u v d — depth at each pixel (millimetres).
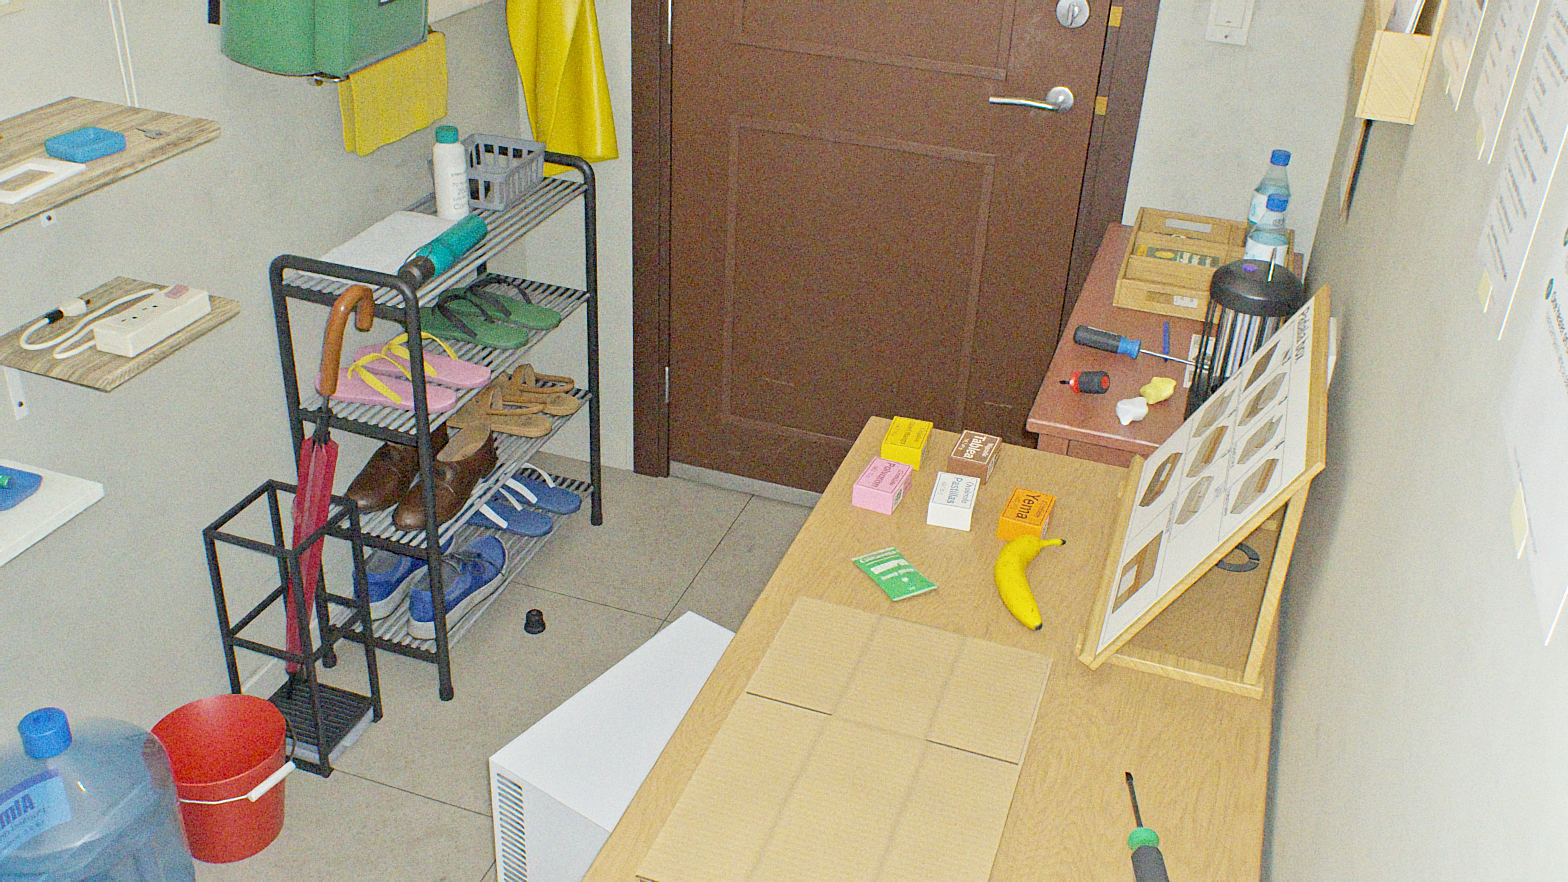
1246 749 1403
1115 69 2551
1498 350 779
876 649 1501
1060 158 2670
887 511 1739
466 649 2740
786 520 3185
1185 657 1526
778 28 2734
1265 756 1396
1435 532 848
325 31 2025
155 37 1976
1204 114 2548
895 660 1486
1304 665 1355
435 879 2244
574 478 3296
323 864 2260
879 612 1569
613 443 3313
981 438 1856
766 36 2750
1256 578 1661
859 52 2700
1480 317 850
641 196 2986
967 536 1709
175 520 2222
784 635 1514
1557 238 697
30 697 2004
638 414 3246
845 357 3015
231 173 2182
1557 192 718
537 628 2789
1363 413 1315
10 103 1768
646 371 3185
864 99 2743
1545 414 645
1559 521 585
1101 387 2000
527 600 2884
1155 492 1687
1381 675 927
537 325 2693
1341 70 2441
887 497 1730
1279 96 2493
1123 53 2534
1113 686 1478
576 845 1774
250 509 2398
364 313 2146
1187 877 1255
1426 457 933
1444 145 1158
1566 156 715
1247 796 1346
